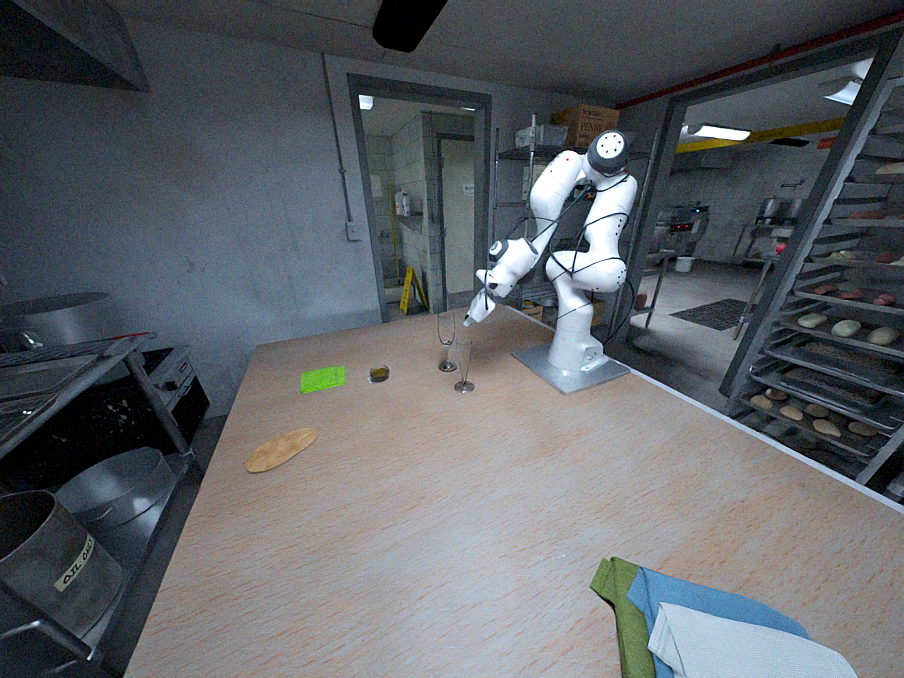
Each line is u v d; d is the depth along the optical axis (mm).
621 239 2607
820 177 1621
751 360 1511
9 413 722
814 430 1389
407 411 837
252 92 1540
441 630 408
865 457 1245
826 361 1303
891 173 1047
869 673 369
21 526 891
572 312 929
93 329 1327
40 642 594
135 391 1385
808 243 1259
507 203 2204
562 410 831
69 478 1397
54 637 580
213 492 611
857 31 1374
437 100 1972
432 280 3735
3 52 1194
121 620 1068
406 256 4563
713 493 592
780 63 1676
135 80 1262
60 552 800
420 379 987
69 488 1169
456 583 458
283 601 441
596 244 844
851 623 412
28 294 1477
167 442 1519
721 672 349
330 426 785
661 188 2437
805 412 1505
